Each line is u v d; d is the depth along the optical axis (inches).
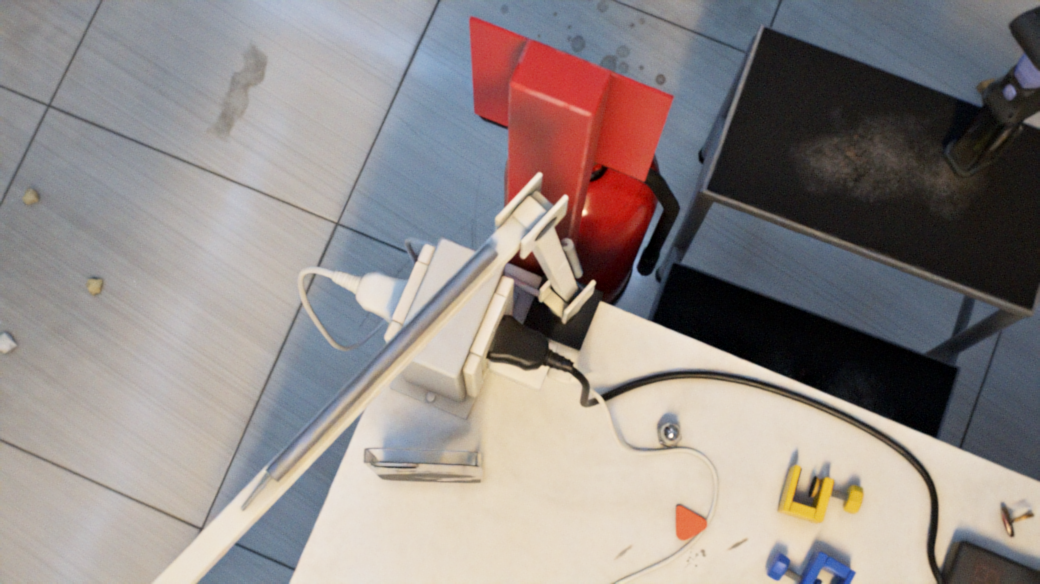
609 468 44.79
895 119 60.88
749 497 44.65
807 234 60.55
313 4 80.89
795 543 44.39
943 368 68.12
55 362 77.14
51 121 79.58
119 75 80.09
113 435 76.45
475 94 35.88
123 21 80.67
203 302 77.77
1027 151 60.66
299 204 78.80
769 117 60.86
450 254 40.34
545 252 31.59
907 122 60.86
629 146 34.93
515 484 44.69
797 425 45.05
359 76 80.13
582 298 42.07
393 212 78.72
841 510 44.58
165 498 75.87
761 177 60.38
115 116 79.66
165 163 79.16
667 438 44.05
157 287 77.91
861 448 44.93
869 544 44.39
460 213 78.72
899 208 60.17
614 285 60.01
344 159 79.26
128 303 77.74
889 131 60.78
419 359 39.80
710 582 44.17
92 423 76.56
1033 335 77.65
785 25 80.81
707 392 45.23
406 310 40.25
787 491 43.84
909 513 44.57
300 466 26.58
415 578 44.16
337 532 44.40
